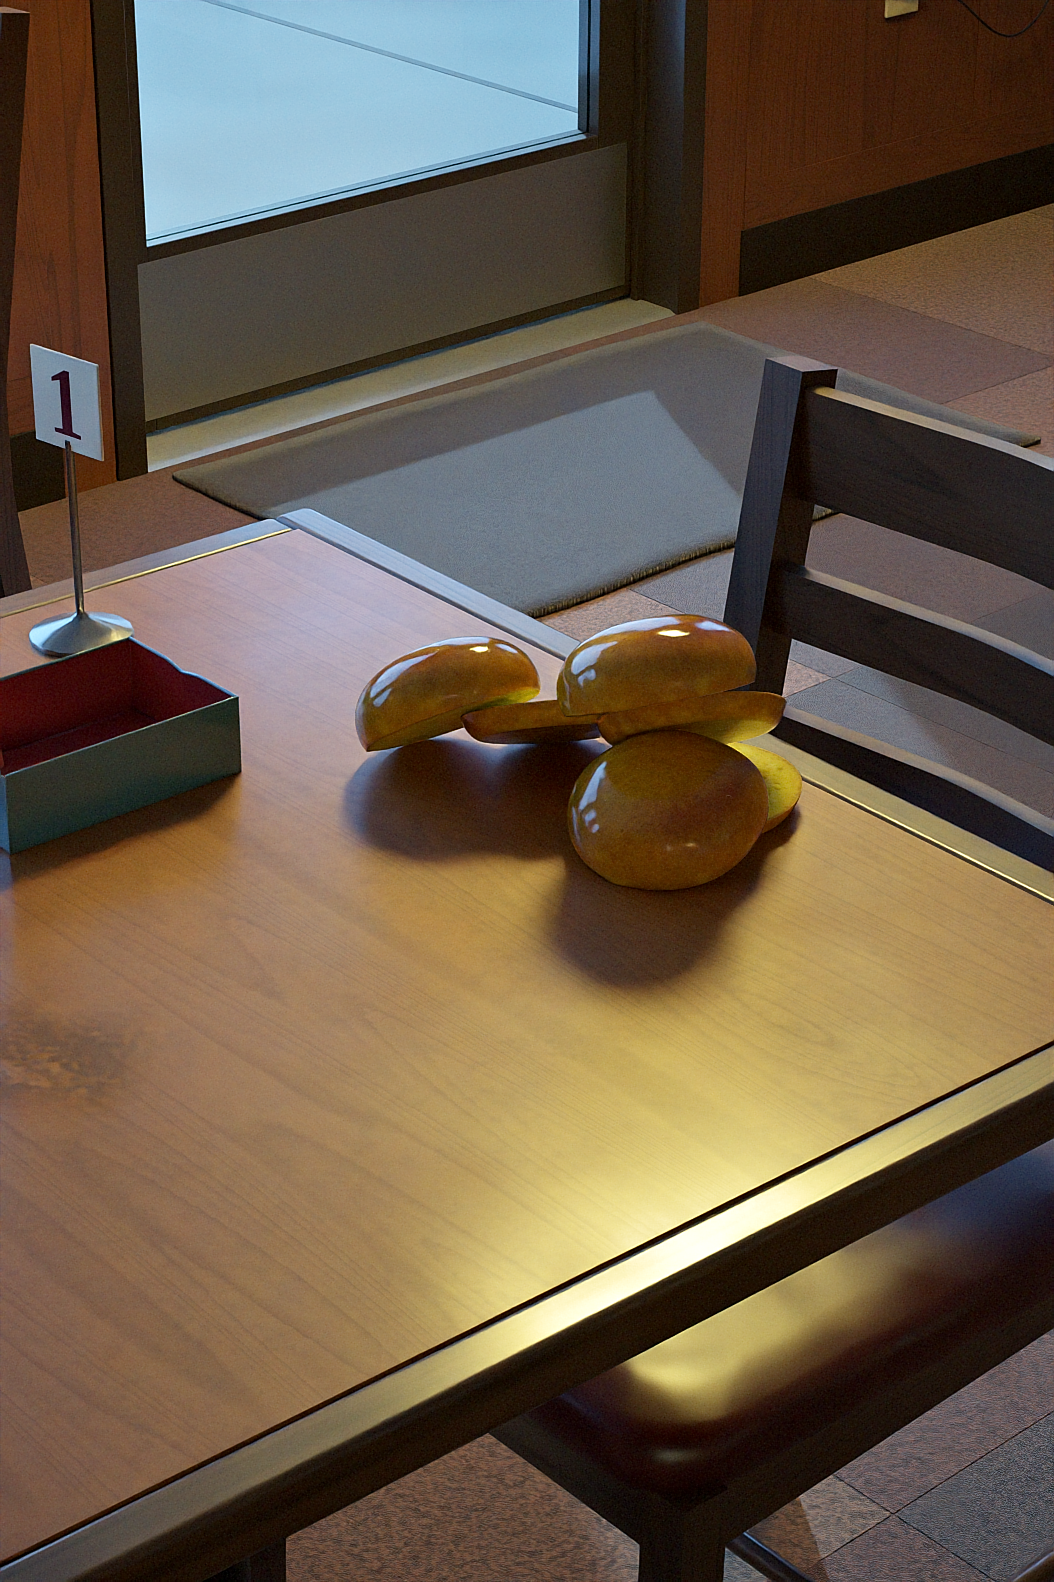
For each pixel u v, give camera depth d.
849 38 4.730
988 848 1.636
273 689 1.800
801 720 2.050
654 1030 1.478
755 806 1.604
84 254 3.942
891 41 4.793
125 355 4.032
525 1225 1.341
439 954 1.539
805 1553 2.289
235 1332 1.275
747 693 1.622
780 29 4.622
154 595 1.914
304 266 4.293
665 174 4.610
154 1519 1.175
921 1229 1.841
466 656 1.660
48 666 1.726
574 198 4.584
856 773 2.028
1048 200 5.166
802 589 2.030
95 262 3.957
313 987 1.511
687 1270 1.314
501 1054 1.459
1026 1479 2.362
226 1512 1.182
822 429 1.997
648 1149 1.391
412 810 1.671
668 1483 1.688
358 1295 1.297
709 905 1.583
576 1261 1.318
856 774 2.029
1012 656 1.923
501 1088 1.434
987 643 1.938
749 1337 1.750
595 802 1.600
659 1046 1.466
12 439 3.958
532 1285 1.303
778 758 1.699
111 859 1.622
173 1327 1.277
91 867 1.615
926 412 4.302
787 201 4.757
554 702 1.652
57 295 3.936
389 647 1.850
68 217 3.907
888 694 3.548
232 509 4.015
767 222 4.743
